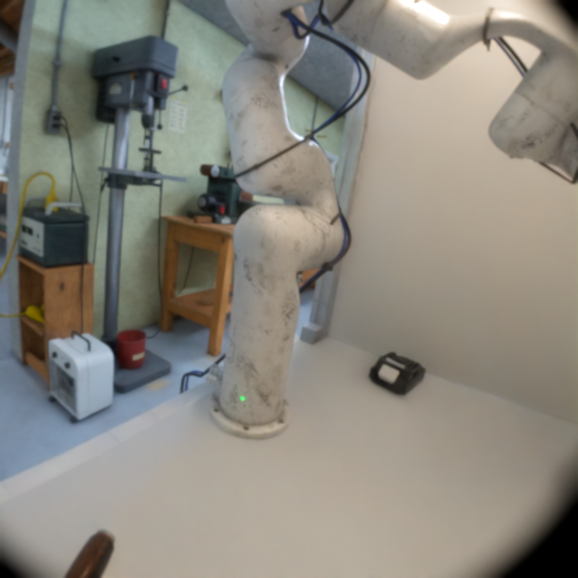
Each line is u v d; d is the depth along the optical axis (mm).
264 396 462
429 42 361
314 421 513
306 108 3557
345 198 748
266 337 441
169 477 373
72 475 348
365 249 774
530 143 347
